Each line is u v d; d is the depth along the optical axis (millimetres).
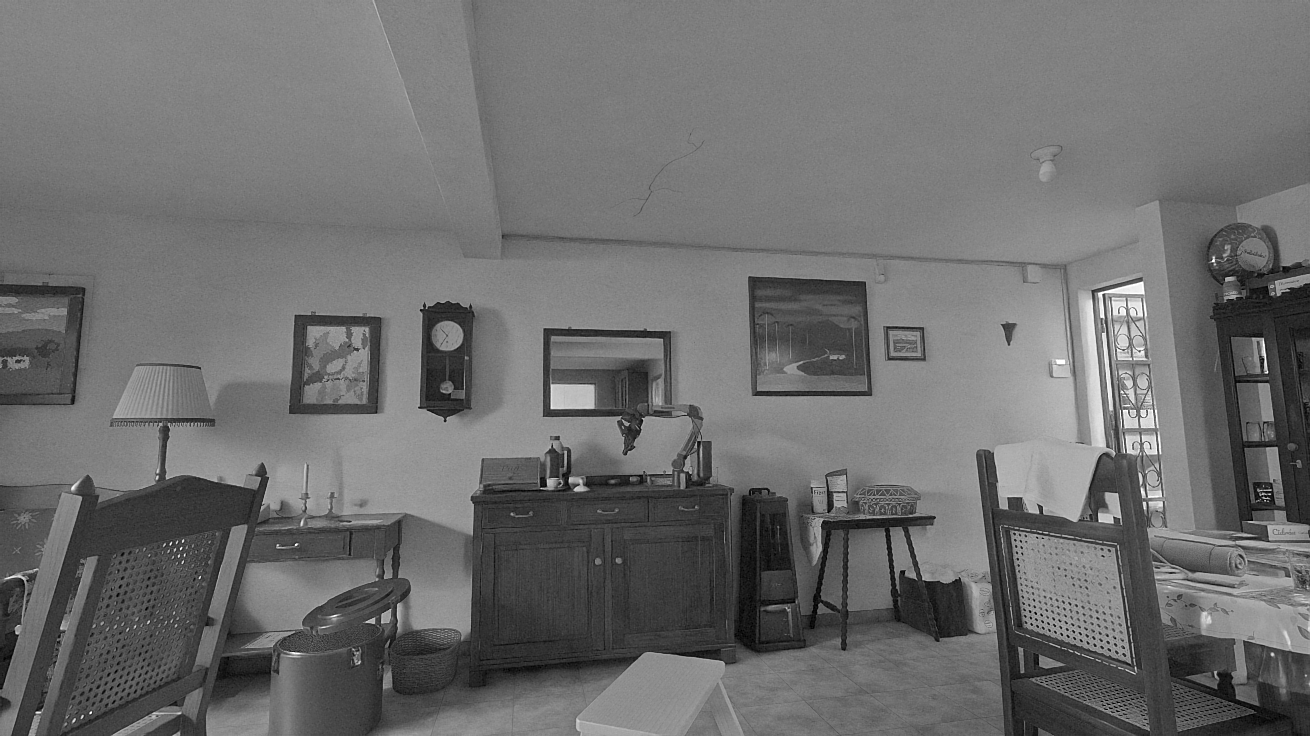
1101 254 3930
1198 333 2968
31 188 2725
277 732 2195
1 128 2198
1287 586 1428
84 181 2657
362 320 3184
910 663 2953
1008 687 1652
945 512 3790
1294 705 1605
